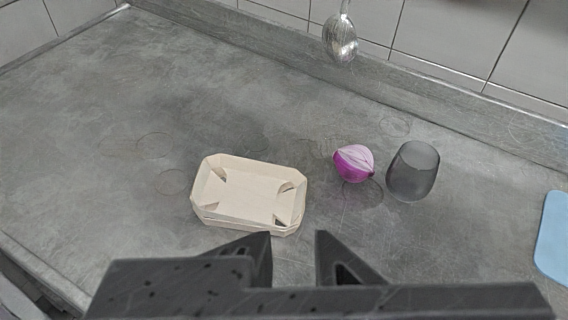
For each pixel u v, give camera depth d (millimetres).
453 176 769
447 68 804
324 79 954
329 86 942
